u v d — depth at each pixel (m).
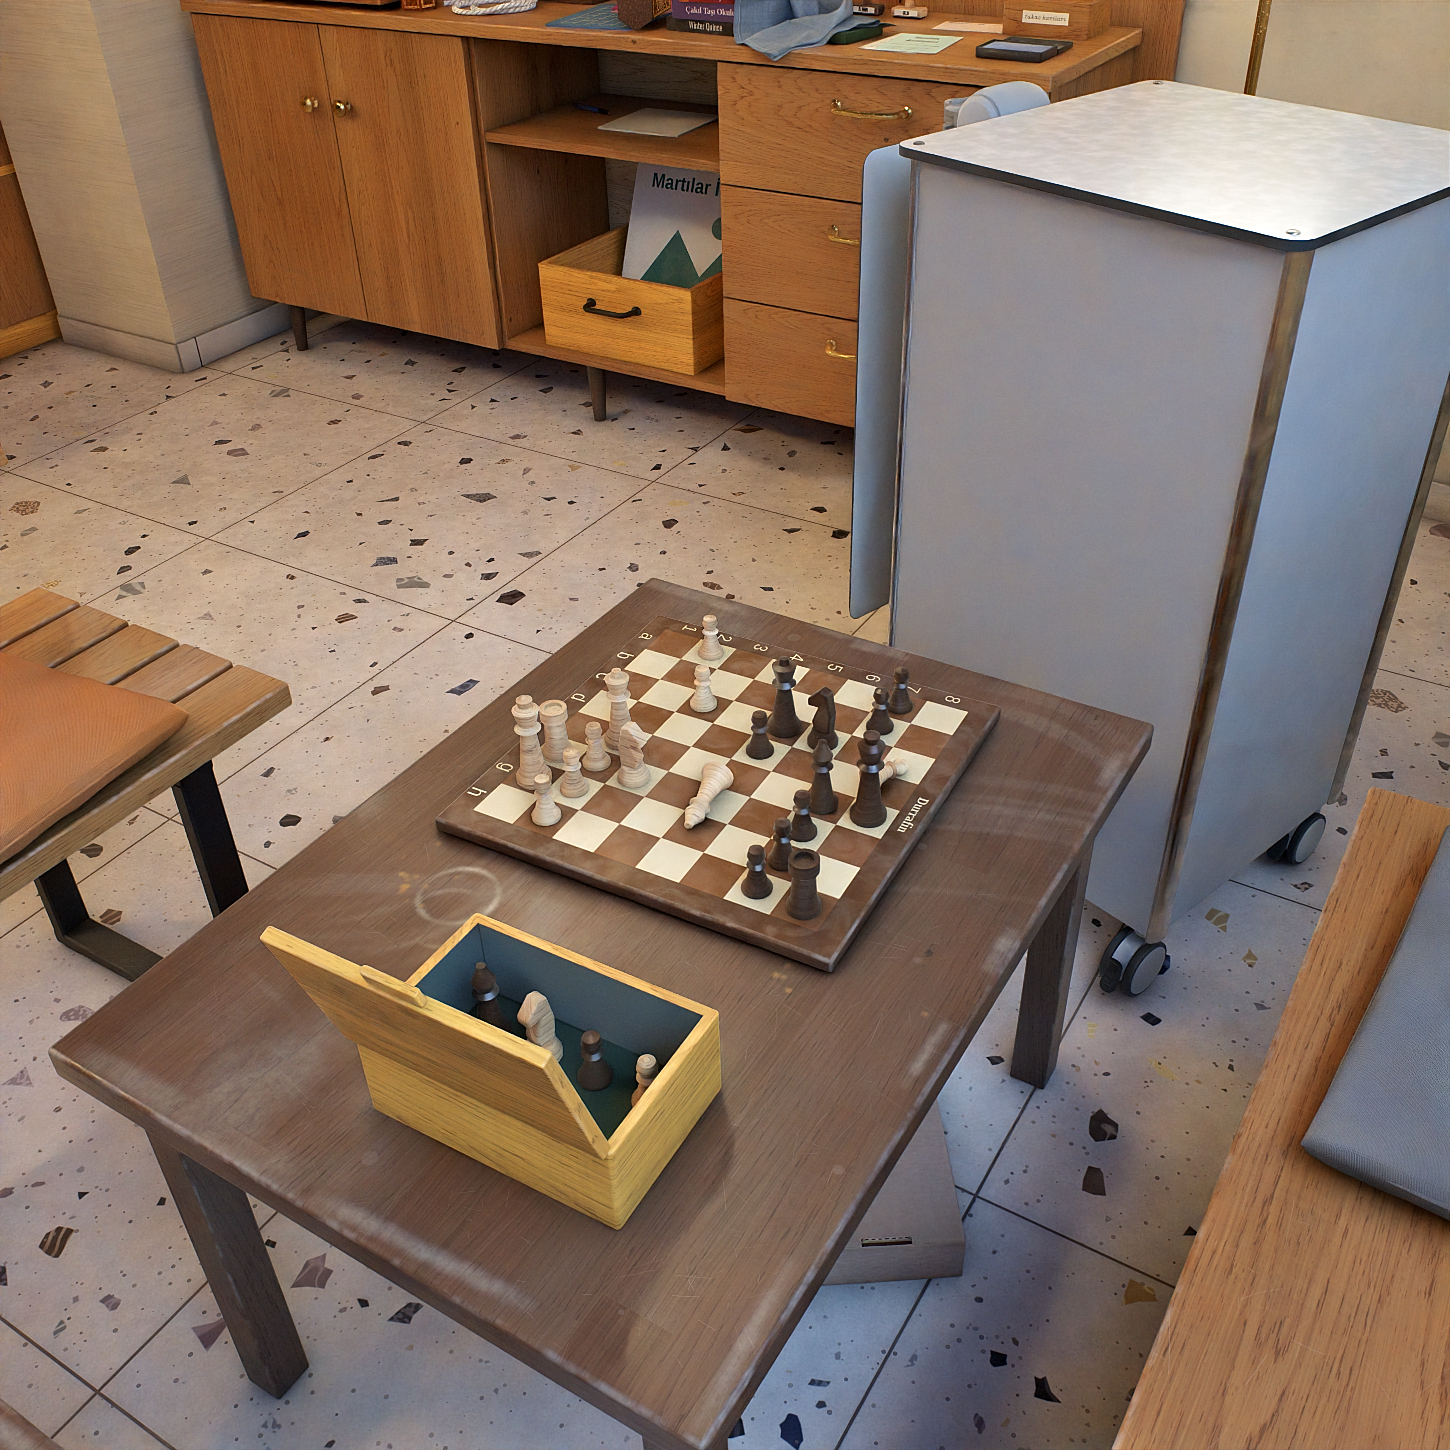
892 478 1.742
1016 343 1.392
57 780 1.223
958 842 1.163
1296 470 1.308
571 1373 0.800
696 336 2.756
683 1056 0.887
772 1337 0.813
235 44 2.924
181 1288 1.355
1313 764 1.681
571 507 2.684
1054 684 1.540
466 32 2.595
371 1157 0.920
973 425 1.480
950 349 1.463
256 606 2.410
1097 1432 1.221
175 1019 1.023
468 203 2.816
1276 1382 0.792
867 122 2.292
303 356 3.365
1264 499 1.290
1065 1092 1.525
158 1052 0.997
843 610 2.354
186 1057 0.993
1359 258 1.210
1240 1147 0.922
